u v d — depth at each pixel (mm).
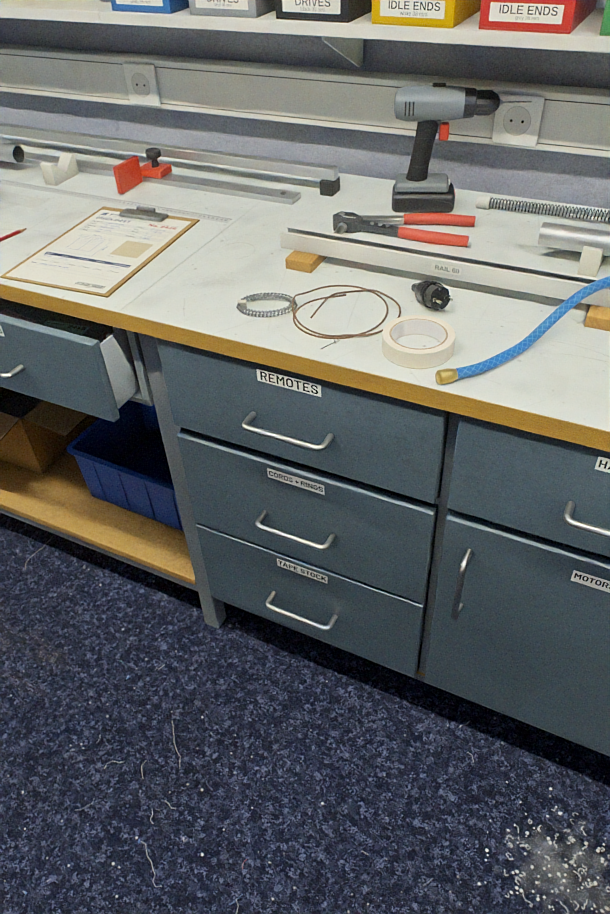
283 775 1476
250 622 1763
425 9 1119
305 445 1087
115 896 1322
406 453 1056
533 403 917
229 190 1476
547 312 1081
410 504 1131
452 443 1030
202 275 1223
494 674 1303
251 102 1514
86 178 1596
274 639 1723
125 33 1603
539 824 1381
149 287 1200
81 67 1652
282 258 1257
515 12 1067
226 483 1311
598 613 1082
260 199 1455
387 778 1461
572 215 1315
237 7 1250
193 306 1145
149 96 1607
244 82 1494
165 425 1329
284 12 1221
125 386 1268
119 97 1656
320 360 1014
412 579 1238
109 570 1909
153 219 1388
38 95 1821
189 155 1554
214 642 1725
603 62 1227
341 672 1648
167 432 1340
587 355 991
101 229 1375
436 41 1134
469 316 1083
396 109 1261
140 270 1248
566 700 1253
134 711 1599
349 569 1304
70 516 1826
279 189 1464
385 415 1028
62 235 1364
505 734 1519
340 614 1412
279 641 1718
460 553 1140
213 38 1517
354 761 1491
